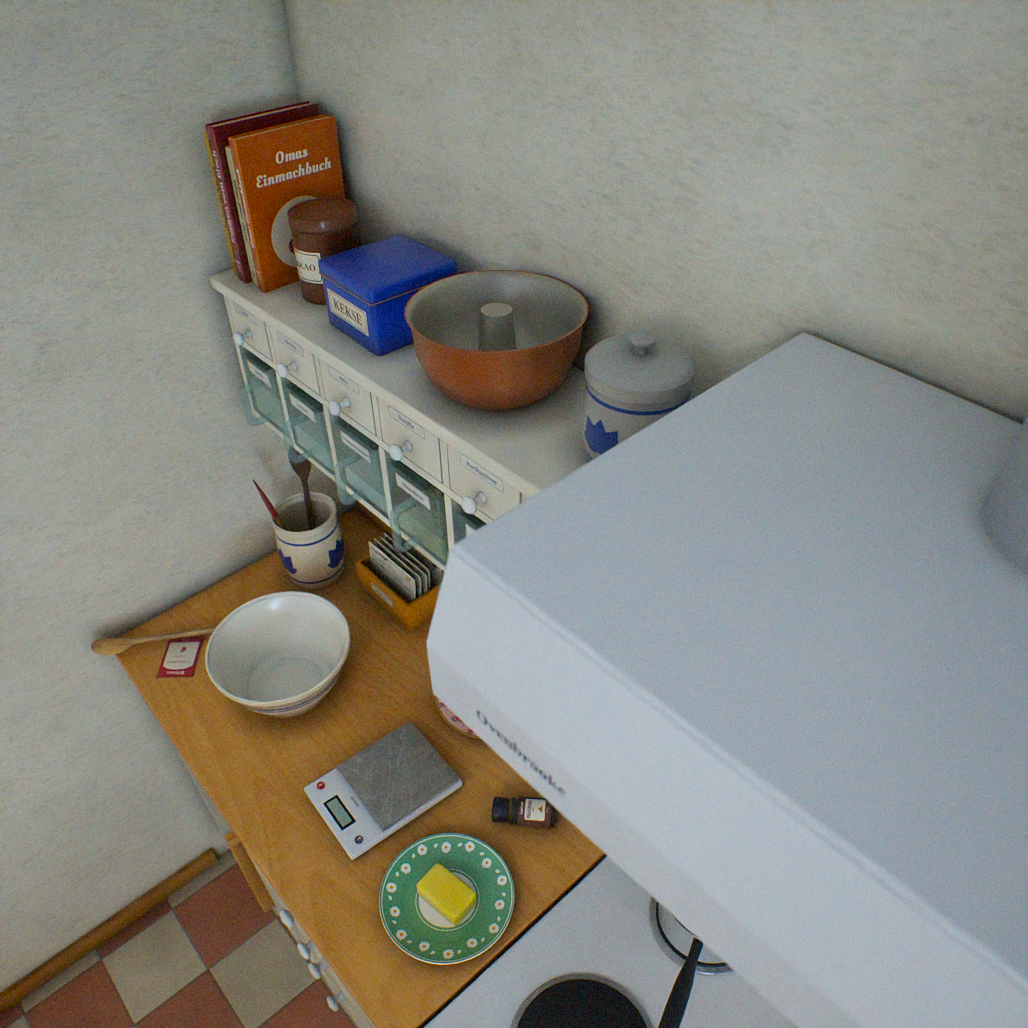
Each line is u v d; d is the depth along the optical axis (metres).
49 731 1.520
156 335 1.303
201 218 1.260
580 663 0.475
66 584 1.400
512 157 0.975
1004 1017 0.328
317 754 1.322
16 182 1.048
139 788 1.766
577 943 1.081
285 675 1.439
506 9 0.869
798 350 0.741
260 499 1.627
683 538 0.543
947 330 0.672
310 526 1.620
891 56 0.602
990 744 0.413
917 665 0.455
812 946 0.391
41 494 1.289
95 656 1.517
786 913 0.399
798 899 0.393
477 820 1.229
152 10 1.059
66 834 1.674
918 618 0.484
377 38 1.057
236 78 1.187
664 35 0.742
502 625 0.517
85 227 1.141
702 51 0.721
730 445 0.625
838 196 0.691
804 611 0.490
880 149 0.644
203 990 1.824
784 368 0.716
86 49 1.027
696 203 0.808
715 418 0.654
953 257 0.640
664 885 0.469
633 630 0.481
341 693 1.419
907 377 0.704
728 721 0.430
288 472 1.645
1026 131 0.556
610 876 1.156
